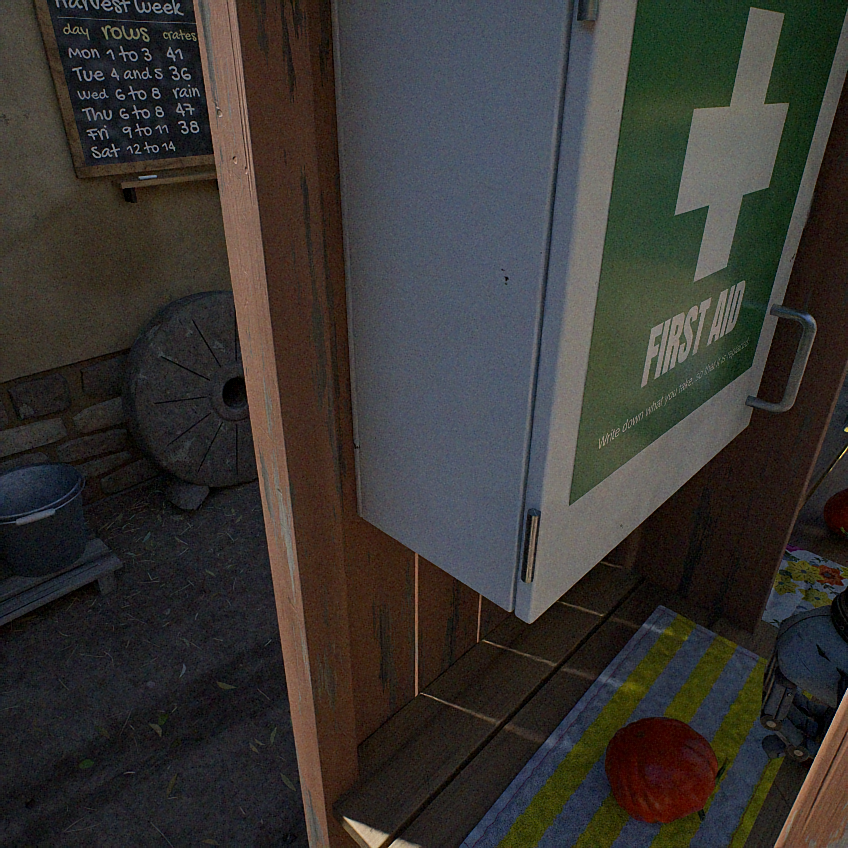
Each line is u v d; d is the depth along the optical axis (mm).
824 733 397
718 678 702
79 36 1884
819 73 457
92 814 1419
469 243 340
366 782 599
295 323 372
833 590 828
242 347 395
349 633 561
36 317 2070
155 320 2251
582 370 346
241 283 370
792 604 806
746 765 613
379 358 426
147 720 1626
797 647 447
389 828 563
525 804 578
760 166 434
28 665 1773
